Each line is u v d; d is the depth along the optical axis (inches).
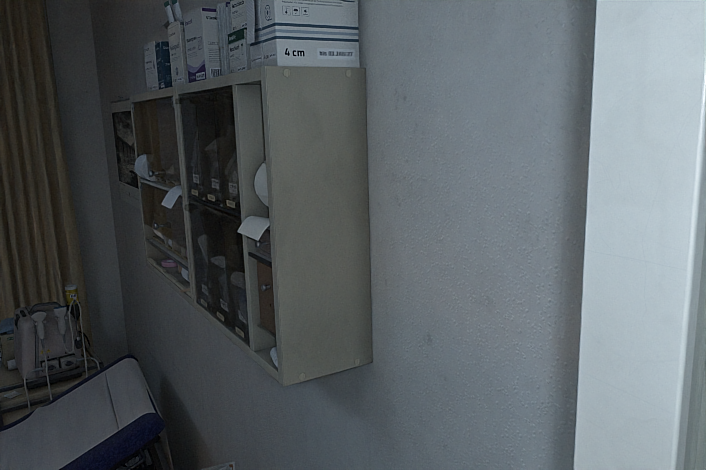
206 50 47.83
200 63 48.90
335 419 49.29
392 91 36.51
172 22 53.09
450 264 33.83
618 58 9.62
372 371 43.00
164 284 98.50
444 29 31.74
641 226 9.65
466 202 31.99
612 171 9.98
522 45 27.33
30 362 104.79
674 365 9.47
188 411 95.27
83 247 133.22
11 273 123.19
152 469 86.28
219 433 80.91
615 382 10.46
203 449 89.89
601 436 10.87
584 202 25.52
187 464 101.01
